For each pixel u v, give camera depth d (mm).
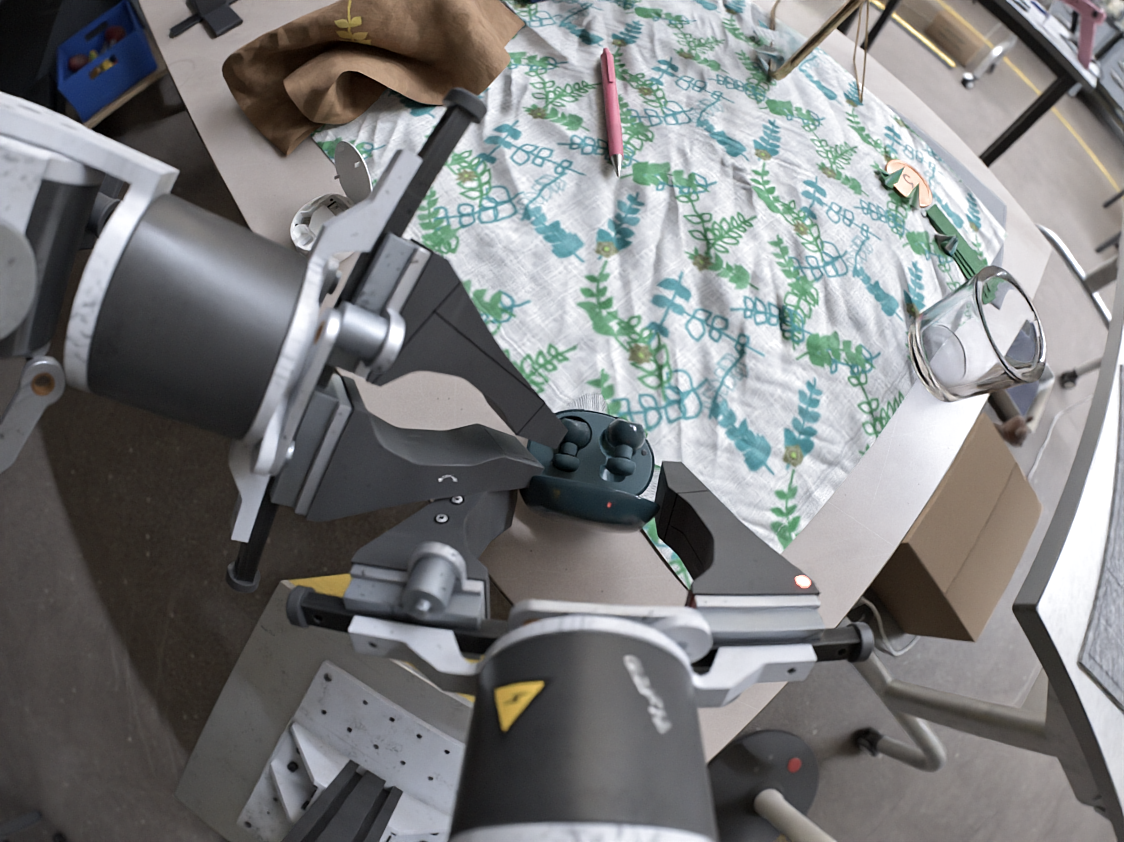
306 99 257
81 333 74
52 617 719
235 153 273
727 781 797
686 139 309
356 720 389
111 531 807
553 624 107
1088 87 578
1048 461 1122
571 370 252
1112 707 225
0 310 59
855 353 275
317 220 247
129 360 83
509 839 63
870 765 842
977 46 1633
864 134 342
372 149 281
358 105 286
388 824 309
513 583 221
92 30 916
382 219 123
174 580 805
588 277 268
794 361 268
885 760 847
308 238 246
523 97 305
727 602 134
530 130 295
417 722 396
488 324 254
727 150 311
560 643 101
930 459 263
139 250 79
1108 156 1968
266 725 381
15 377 852
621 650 100
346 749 379
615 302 265
